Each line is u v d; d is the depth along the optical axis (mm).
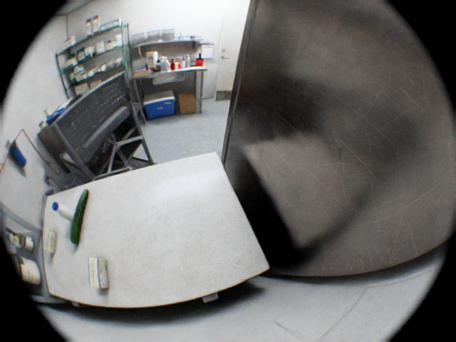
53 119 622
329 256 276
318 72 210
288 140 368
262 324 236
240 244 500
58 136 330
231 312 385
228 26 1533
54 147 768
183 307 550
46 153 705
